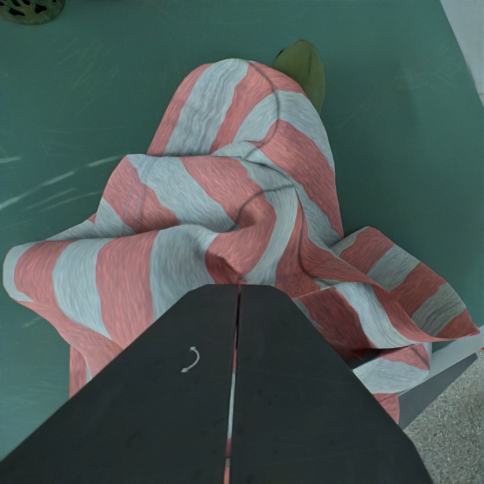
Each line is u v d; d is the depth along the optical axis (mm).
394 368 146
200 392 55
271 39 177
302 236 130
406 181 188
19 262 100
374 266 159
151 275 86
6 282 103
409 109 198
